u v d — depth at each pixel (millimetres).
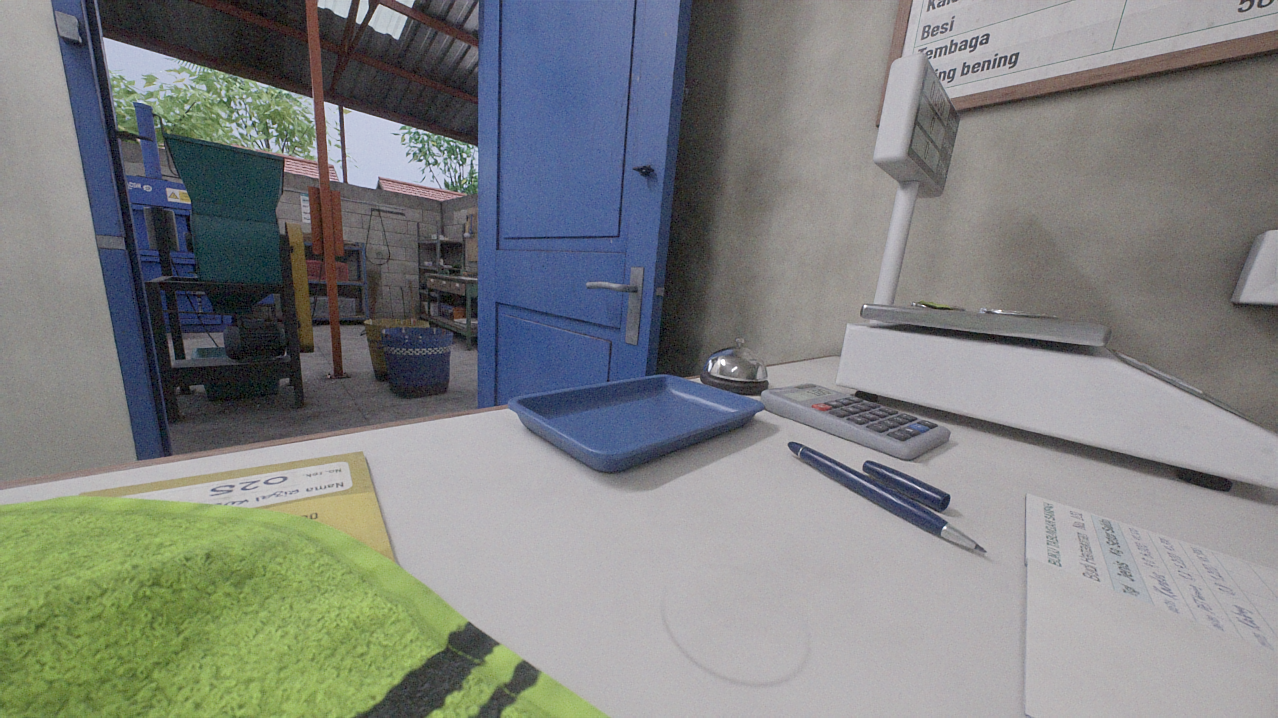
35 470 911
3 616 92
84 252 895
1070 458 357
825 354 891
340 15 4459
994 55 648
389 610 132
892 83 470
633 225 925
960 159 697
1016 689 133
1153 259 556
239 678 107
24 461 899
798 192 905
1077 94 594
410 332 3312
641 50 877
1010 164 652
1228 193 509
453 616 135
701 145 1085
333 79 5311
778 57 914
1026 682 133
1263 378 502
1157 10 531
